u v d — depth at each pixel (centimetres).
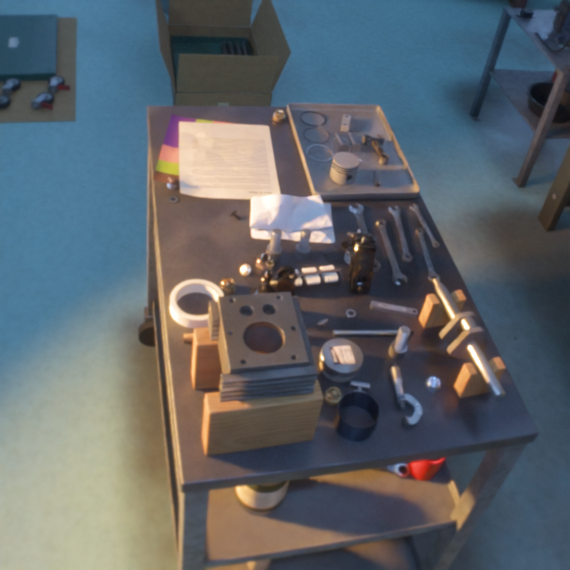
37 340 215.7
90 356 215.2
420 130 349.6
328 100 355.9
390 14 449.6
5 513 172.0
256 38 367.6
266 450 109.5
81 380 208.0
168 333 123.7
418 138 343.7
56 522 173.3
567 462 216.0
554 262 290.2
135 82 338.0
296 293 136.7
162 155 161.2
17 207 258.9
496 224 302.8
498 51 345.8
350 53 398.9
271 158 168.1
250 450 109.0
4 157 279.1
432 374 127.2
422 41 427.4
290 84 361.4
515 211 312.4
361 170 170.6
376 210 160.4
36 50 336.9
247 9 374.9
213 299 131.7
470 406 123.1
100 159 289.2
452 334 128.7
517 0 493.0
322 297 137.1
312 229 151.3
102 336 222.0
